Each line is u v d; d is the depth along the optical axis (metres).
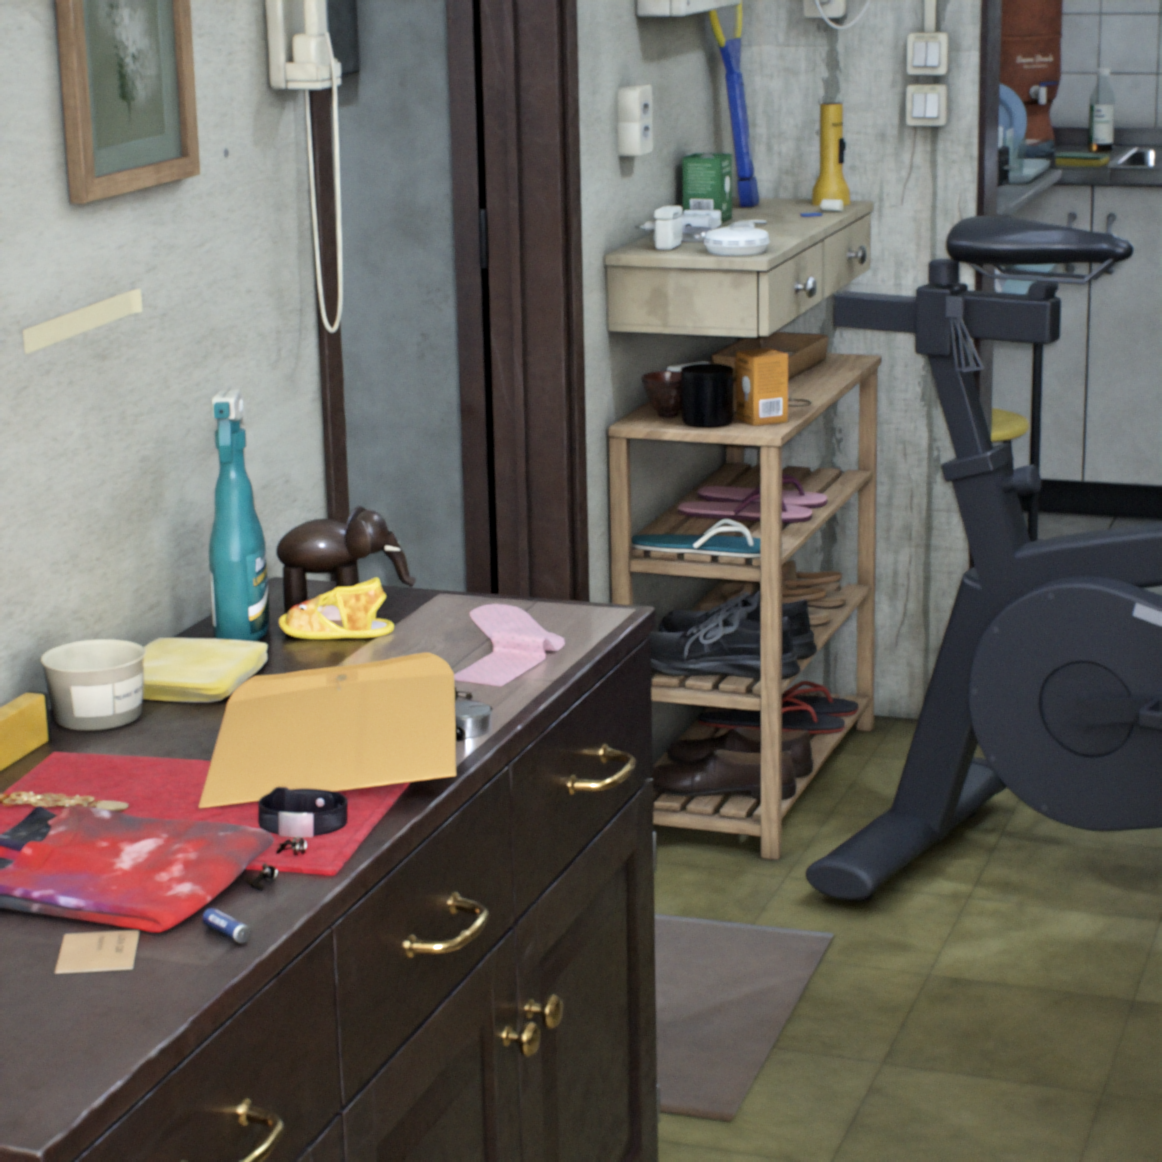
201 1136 1.860
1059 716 3.891
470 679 2.565
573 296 3.864
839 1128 3.297
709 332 3.996
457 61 3.796
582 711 2.607
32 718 2.389
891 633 4.823
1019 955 3.801
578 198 3.849
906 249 4.617
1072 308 6.152
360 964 2.114
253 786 2.259
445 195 4.898
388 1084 2.191
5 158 2.378
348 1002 2.096
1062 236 3.775
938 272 3.893
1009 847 4.215
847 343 4.702
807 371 4.479
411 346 5.008
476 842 2.348
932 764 4.103
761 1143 3.263
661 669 4.212
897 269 4.632
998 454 3.929
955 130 4.529
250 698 2.508
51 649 2.489
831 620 4.496
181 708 2.507
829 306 4.695
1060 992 3.675
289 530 3.011
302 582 2.818
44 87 2.433
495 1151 2.462
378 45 4.863
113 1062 1.764
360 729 2.372
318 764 2.295
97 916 1.994
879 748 4.697
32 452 2.460
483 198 3.896
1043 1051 3.495
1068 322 6.164
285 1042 1.986
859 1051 3.508
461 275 3.885
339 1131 2.098
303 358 3.013
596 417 4.036
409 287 4.976
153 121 2.620
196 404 2.769
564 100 3.785
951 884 4.069
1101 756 3.906
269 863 2.100
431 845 2.243
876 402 4.624
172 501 2.734
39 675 2.502
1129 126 6.491
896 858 4.014
